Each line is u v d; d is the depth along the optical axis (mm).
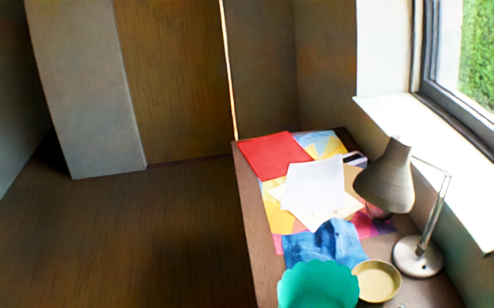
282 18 2485
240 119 2858
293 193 1257
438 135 1180
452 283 815
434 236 988
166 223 2366
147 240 2231
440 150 1092
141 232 2303
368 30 1391
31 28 2263
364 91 1532
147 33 2500
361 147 1583
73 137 2767
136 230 2324
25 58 3452
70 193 2779
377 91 1538
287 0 2419
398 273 861
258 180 1357
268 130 2932
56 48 2381
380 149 1368
